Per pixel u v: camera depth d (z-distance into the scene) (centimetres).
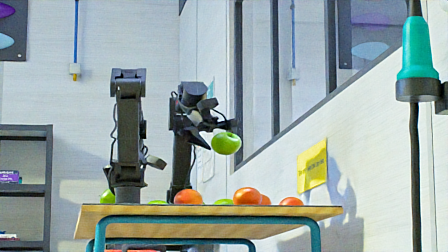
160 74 773.5
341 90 331.2
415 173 227.7
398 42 276.1
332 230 328.2
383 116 279.4
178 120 351.8
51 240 741.1
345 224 313.5
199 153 645.1
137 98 297.0
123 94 297.2
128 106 297.8
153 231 363.1
